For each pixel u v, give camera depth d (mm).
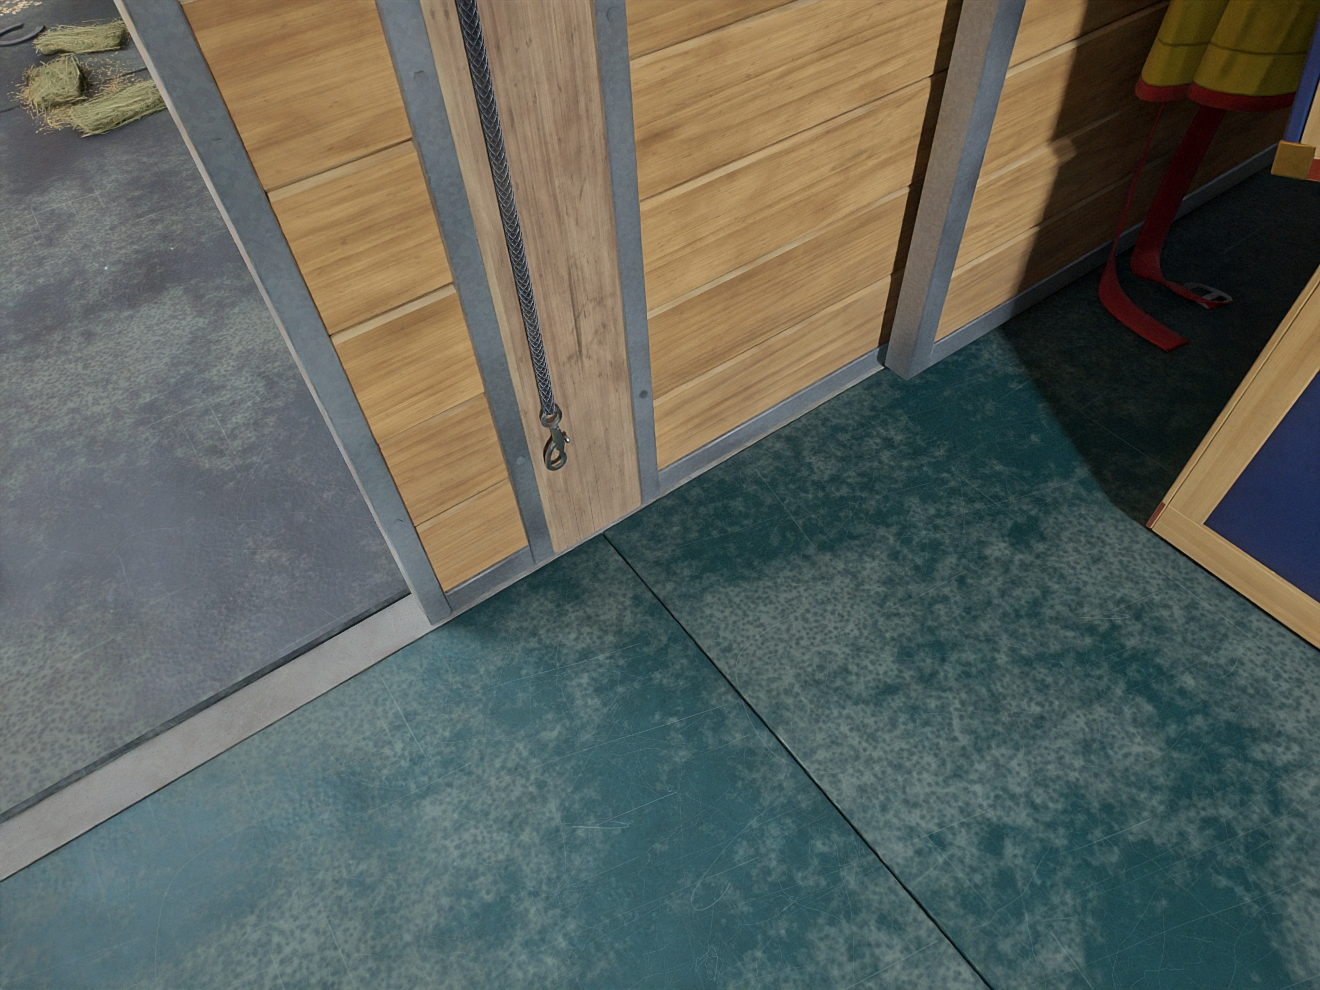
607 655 1012
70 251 1595
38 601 1089
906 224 1121
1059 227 1230
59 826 912
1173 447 1174
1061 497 1129
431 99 635
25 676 1020
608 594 1066
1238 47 922
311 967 814
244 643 1035
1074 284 1407
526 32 642
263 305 1461
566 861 865
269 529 1146
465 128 661
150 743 968
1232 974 774
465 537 991
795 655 1000
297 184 630
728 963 799
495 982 799
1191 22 926
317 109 600
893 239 1125
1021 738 923
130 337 1423
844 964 794
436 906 844
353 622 1051
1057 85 1000
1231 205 1527
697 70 771
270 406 1299
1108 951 791
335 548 1120
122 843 898
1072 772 897
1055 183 1145
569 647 1021
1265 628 993
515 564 1073
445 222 707
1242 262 1423
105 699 996
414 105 631
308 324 692
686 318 979
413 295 744
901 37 897
